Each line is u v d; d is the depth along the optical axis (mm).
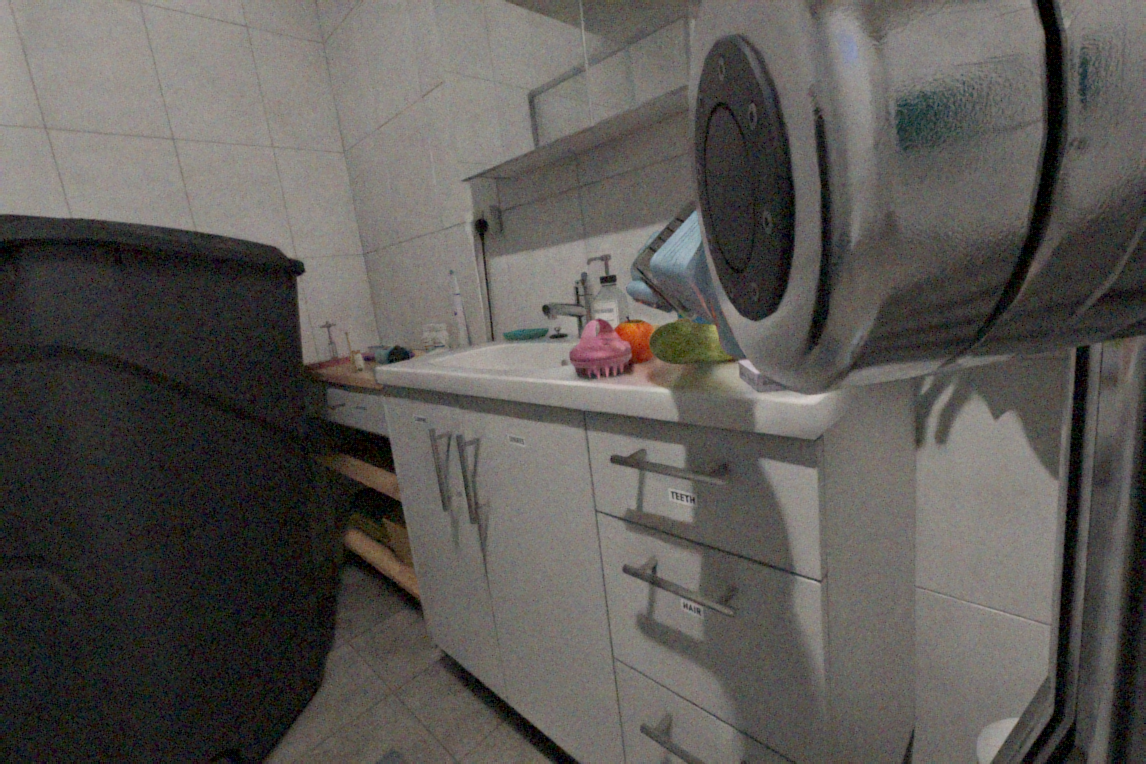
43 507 849
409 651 1436
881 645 695
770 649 565
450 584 1123
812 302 81
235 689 1052
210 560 1004
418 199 1683
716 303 189
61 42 1432
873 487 630
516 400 780
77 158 1465
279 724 1177
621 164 1085
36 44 1398
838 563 543
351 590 1785
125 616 873
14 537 869
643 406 602
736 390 533
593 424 690
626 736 786
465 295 1608
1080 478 158
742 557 568
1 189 1364
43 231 743
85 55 1467
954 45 60
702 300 212
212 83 1683
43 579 878
